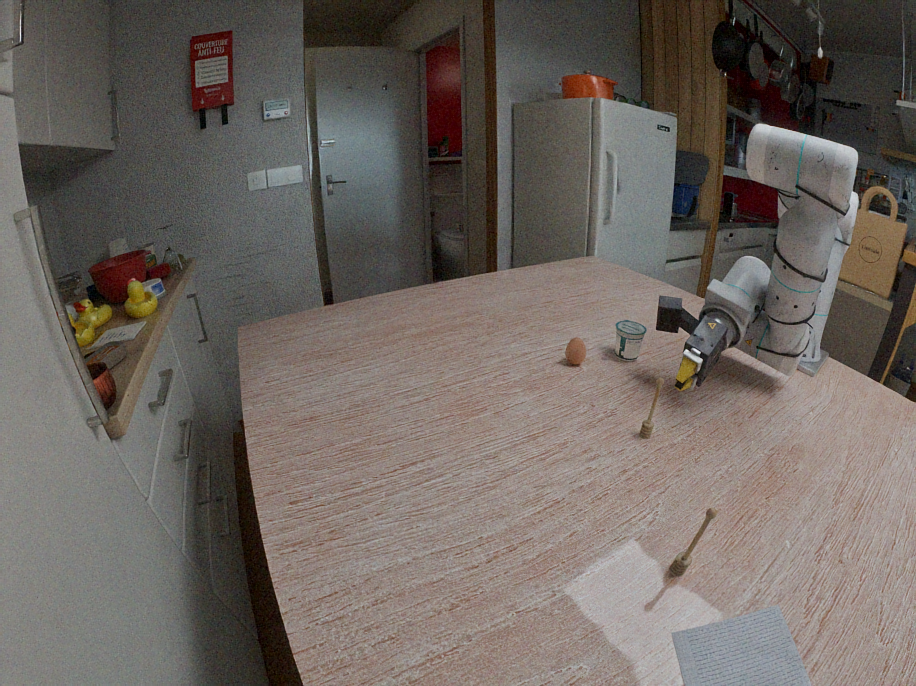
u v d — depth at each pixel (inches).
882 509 13.93
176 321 43.00
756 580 13.08
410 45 101.17
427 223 126.54
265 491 19.93
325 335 37.44
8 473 8.61
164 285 43.17
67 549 10.82
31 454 10.49
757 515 16.43
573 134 59.16
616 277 51.61
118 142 42.65
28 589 7.32
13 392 10.15
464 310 41.90
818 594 11.26
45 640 6.86
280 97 52.76
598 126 53.94
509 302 43.67
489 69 67.91
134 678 10.74
